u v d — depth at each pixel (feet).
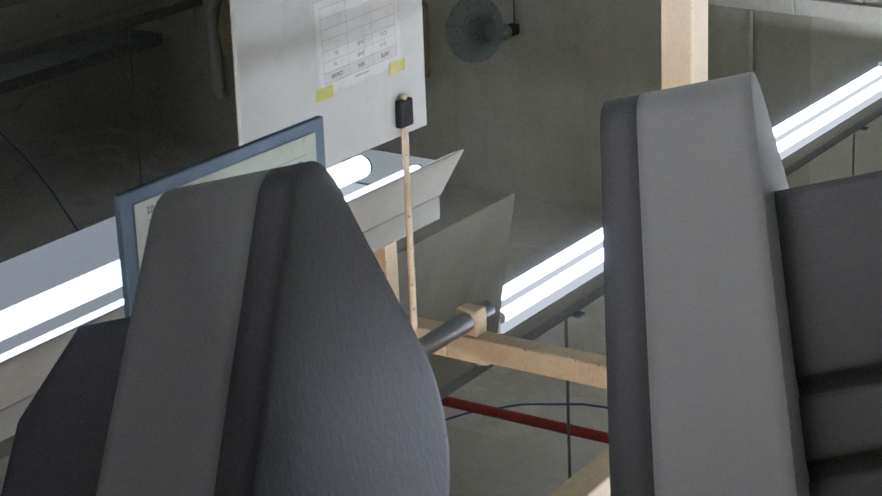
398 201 7.453
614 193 0.255
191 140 26.486
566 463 17.066
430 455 0.309
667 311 0.238
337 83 6.694
